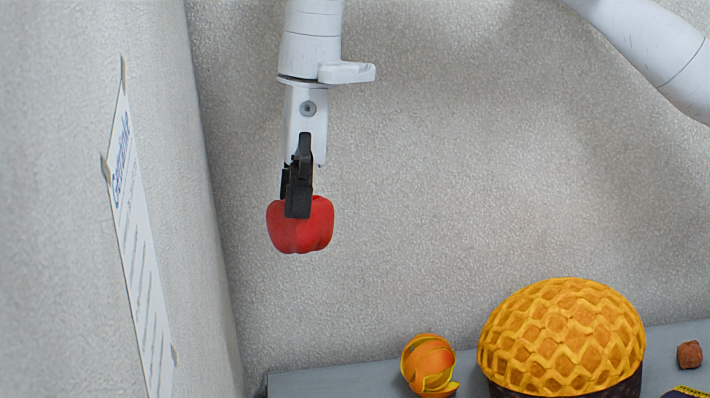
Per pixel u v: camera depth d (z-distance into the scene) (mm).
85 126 1344
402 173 2485
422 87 2432
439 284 2570
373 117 2443
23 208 1054
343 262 2536
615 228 2563
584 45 2433
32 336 1032
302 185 2176
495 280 2578
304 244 2209
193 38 2362
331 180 2477
